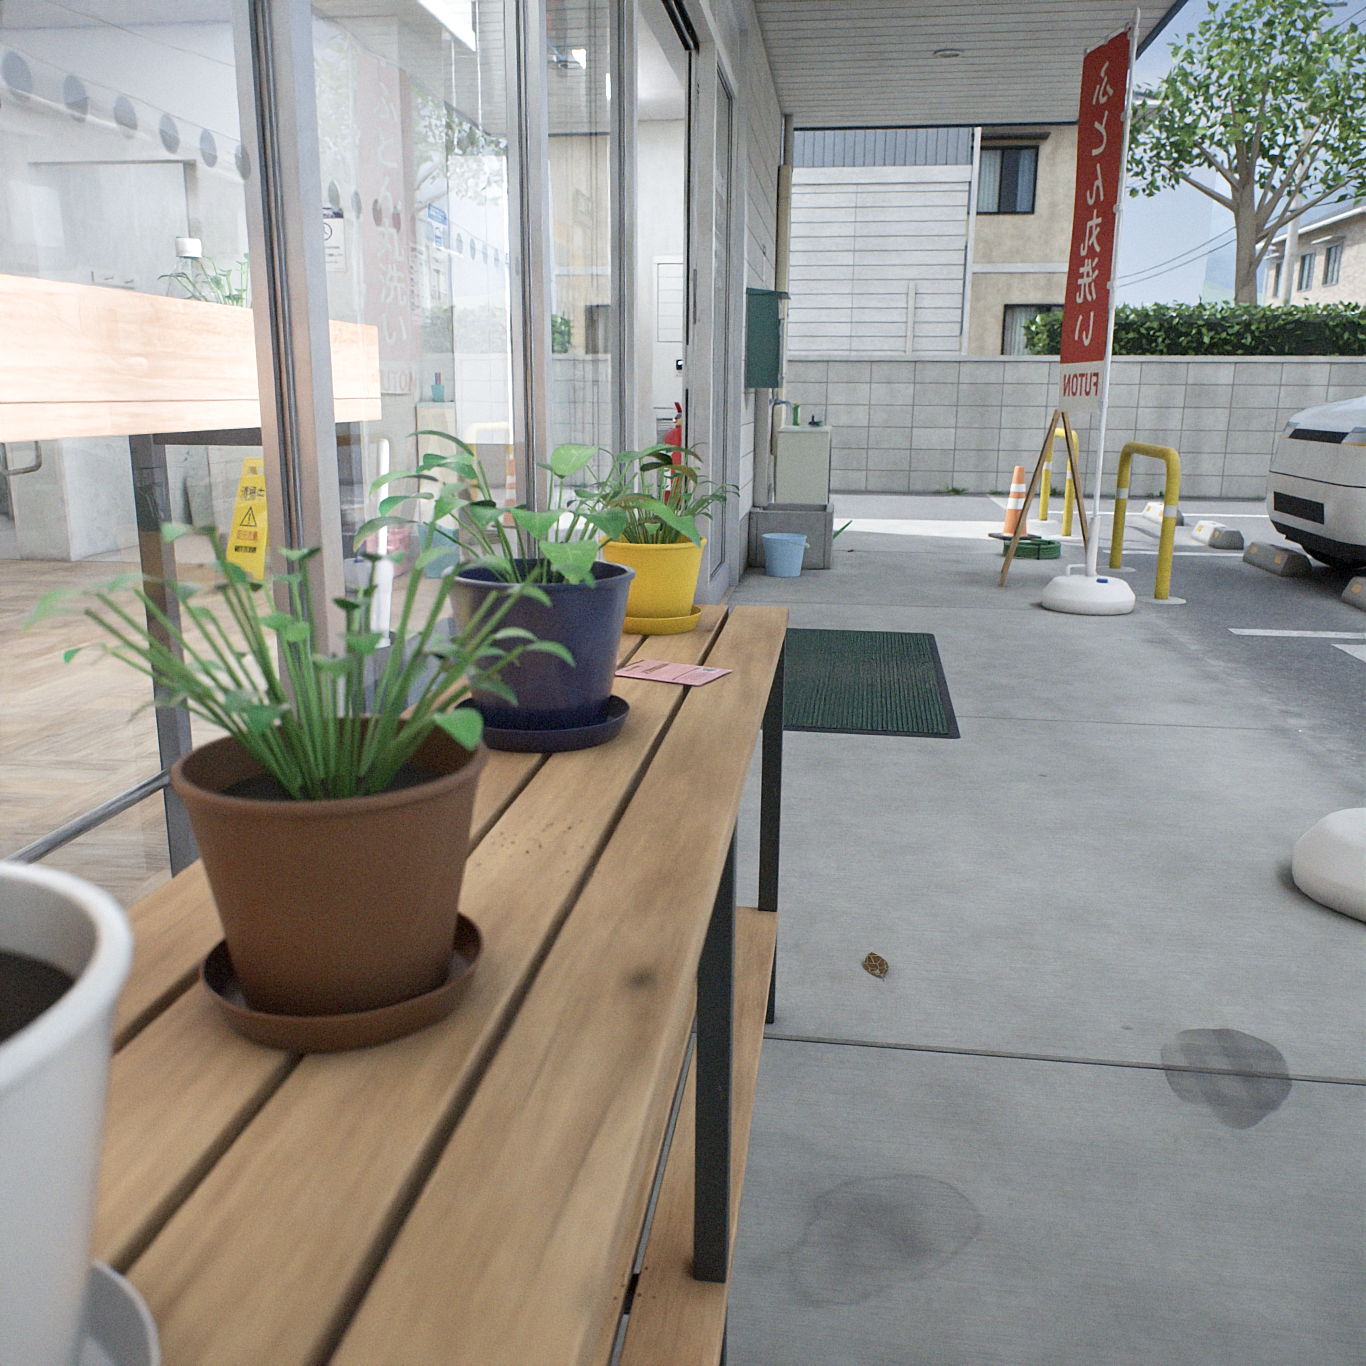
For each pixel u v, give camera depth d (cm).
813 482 718.1
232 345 145.0
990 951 203.6
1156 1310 124.1
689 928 68.1
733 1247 107.3
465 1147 48.3
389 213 583.8
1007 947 205.1
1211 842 253.8
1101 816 269.0
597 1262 42.0
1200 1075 166.9
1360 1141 152.4
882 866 239.7
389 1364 37.5
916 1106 159.2
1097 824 264.0
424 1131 49.3
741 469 584.2
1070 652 439.2
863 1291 126.4
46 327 111.4
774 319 570.4
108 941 31.5
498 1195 45.4
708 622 158.2
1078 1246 133.3
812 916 216.7
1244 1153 149.8
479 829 83.8
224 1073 53.4
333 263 593.0
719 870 79.1
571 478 746.0
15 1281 28.0
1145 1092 162.8
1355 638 469.3
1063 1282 127.9
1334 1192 142.6
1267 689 387.4
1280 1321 122.7
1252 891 228.9
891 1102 160.1
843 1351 118.5
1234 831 260.3
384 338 598.2
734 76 514.6
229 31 574.4
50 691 372.7
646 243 795.5
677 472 155.3
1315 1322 122.6
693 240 460.9
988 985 191.9
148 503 192.9
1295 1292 126.7
